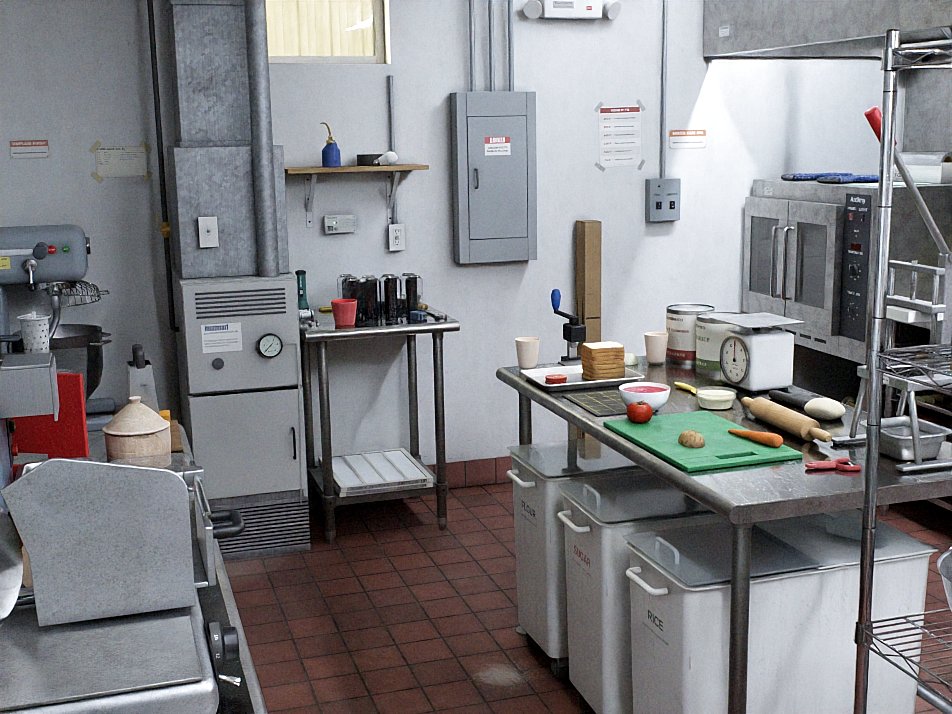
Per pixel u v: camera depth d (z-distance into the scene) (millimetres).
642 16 5397
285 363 4585
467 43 5171
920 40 5588
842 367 6078
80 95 4726
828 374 6059
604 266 5565
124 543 1674
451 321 4769
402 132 5154
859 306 4950
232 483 4598
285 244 4605
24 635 1656
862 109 5839
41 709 1454
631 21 5385
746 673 2580
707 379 3611
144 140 4832
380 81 5084
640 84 5454
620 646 3114
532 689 3552
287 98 4977
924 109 5761
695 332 3811
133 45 4753
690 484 2591
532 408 5583
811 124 5766
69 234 4392
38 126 4700
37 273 4377
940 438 2711
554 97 5338
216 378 4513
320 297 5174
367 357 5289
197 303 4436
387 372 5331
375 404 5341
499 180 5223
